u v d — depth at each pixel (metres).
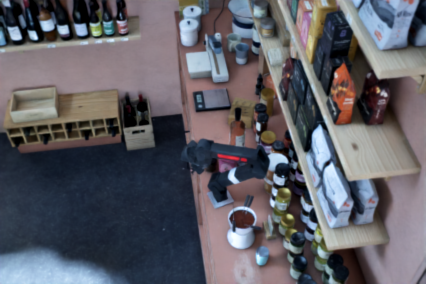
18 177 3.759
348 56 1.873
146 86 3.905
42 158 3.874
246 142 2.672
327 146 1.910
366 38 1.331
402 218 1.742
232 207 2.407
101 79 3.800
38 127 3.773
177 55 3.729
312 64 1.884
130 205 3.580
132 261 3.295
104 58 3.665
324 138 1.934
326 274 2.089
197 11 3.231
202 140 2.212
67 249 3.360
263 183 2.496
